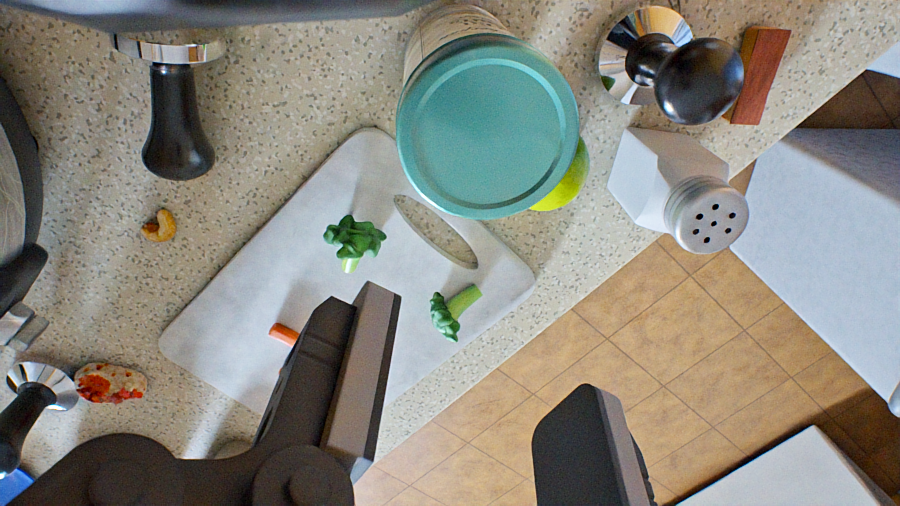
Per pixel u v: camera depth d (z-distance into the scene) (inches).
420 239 14.91
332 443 2.65
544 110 7.61
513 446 72.99
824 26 12.72
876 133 49.72
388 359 3.27
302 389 2.99
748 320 63.30
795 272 46.99
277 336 15.94
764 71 12.58
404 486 76.54
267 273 15.30
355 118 13.50
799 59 13.10
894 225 36.93
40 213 13.71
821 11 12.54
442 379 18.04
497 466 75.00
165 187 14.25
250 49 12.58
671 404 70.00
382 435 19.33
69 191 14.21
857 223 40.16
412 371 17.35
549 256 15.74
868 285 39.18
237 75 12.86
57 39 12.30
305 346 3.22
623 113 13.65
